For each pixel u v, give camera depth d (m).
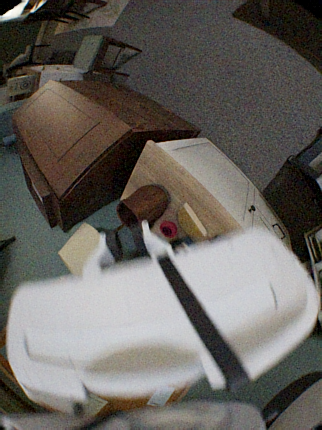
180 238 0.628
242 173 0.878
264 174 0.861
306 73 0.249
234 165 0.876
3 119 0.448
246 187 0.770
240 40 0.346
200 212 0.504
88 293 0.069
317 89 0.271
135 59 0.783
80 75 0.759
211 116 0.852
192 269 0.073
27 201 0.584
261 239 0.078
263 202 0.828
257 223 0.570
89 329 0.053
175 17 0.353
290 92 0.426
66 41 0.744
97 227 0.729
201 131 0.961
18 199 0.557
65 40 0.729
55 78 0.614
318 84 0.240
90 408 0.214
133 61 0.803
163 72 0.788
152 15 0.372
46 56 1.036
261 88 0.534
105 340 0.051
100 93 0.595
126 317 0.058
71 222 0.610
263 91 0.540
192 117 0.930
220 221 0.475
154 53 0.688
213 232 0.515
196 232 0.521
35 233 0.545
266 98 0.559
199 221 0.519
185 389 0.416
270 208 0.852
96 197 0.639
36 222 0.570
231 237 0.085
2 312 0.290
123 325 0.055
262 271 0.063
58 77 0.626
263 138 0.734
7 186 0.540
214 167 0.655
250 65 0.461
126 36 0.612
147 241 0.108
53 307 0.062
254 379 0.463
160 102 0.976
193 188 0.470
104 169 0.518
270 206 0.874
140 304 0.062
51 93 0.465
